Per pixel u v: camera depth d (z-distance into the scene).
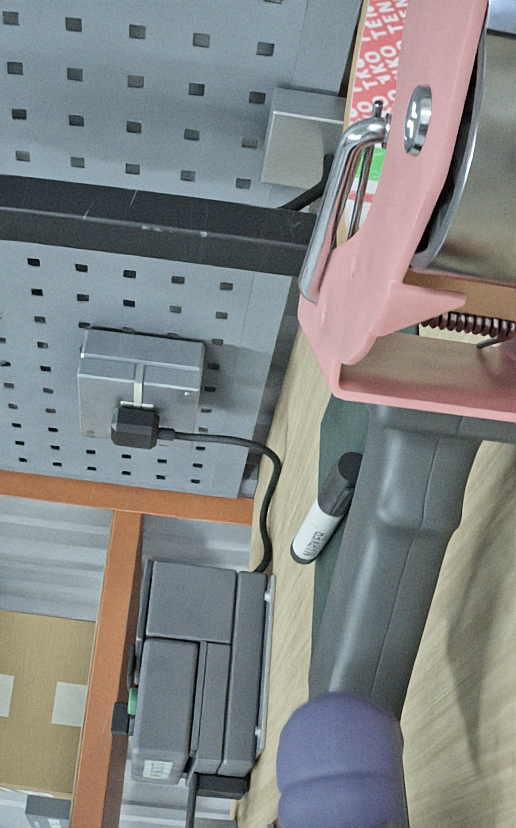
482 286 0.178
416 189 0.129
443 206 0.129
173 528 1.275
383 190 0.152
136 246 0.521
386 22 0.222
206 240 0.513
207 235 0.510
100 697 0.981
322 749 0.080
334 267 0.195
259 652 0.743
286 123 0.548
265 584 0.773
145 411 0.790
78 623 1.087
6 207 0.503
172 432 0.798
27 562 1.376
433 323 0.215
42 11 0.520
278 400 0.917
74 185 0.516
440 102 0.120
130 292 0.746
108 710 0.975
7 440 0.976
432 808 0.273
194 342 0.792
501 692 0.232
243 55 0.540
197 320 0.772
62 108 0.584
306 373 0.722
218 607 0.758
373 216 0.158
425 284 0.179
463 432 0.194
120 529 1.080
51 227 0.512
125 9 0.516
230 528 1.244
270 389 0.919
